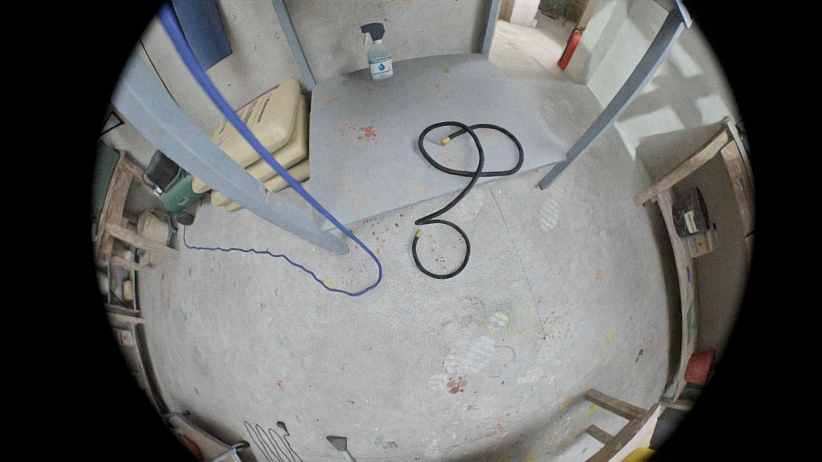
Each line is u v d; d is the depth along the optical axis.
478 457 0.400
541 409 0.482
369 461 0.387
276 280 0.678
